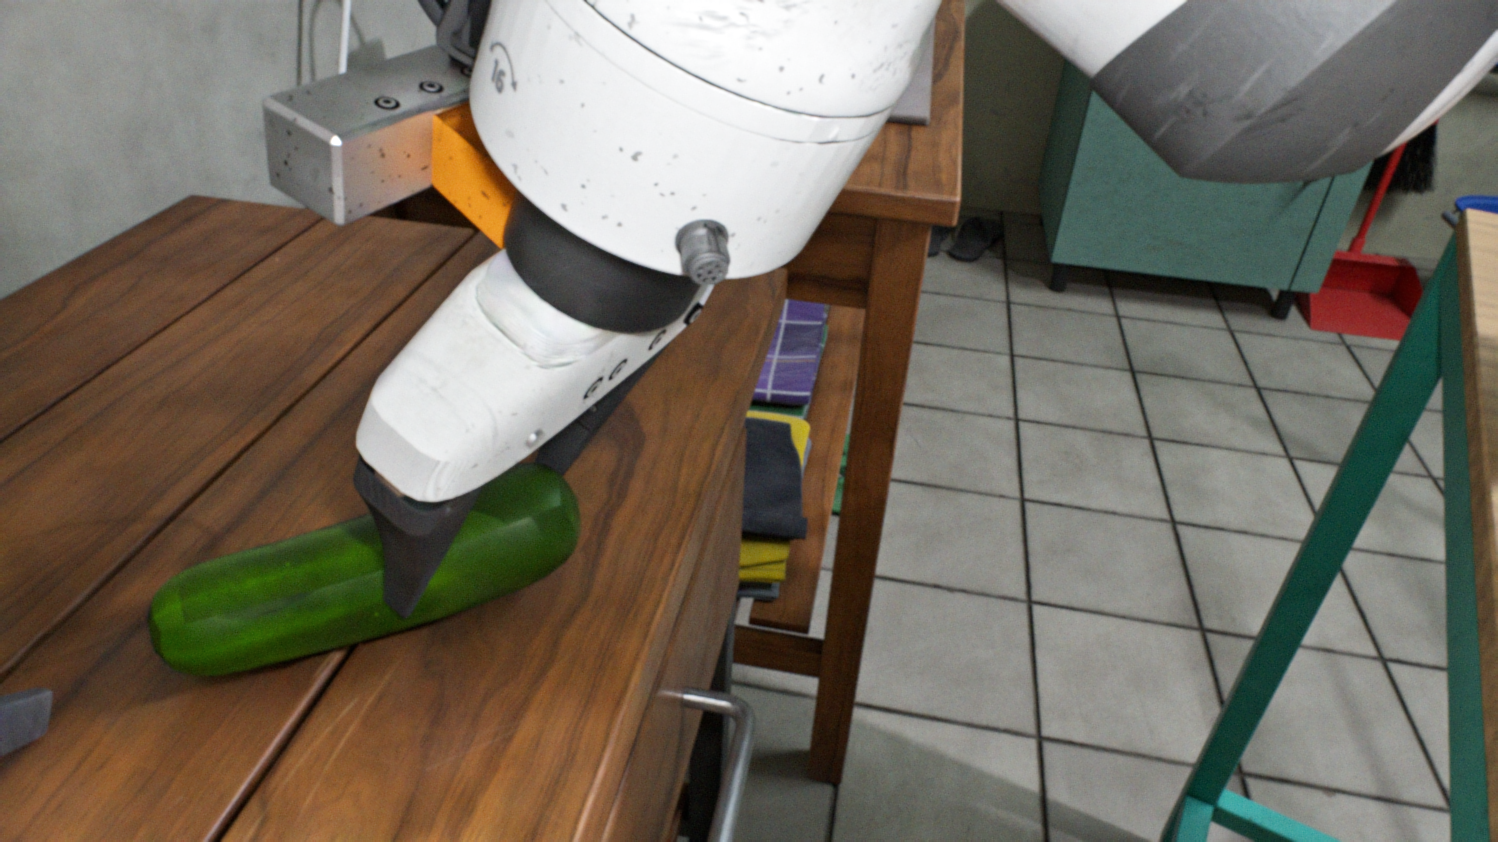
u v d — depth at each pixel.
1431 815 1.187
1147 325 2.215
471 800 0.310
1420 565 1.571
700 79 0.175
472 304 0.237
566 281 0.236
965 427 1.837
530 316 0.239
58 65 0.581
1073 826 1.151
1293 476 1.757
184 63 0.679
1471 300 0.571
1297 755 1.251
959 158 0.814
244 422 0.473
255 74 0.752
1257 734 1.276
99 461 0.443
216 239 0.639
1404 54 0.184
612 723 0.338
